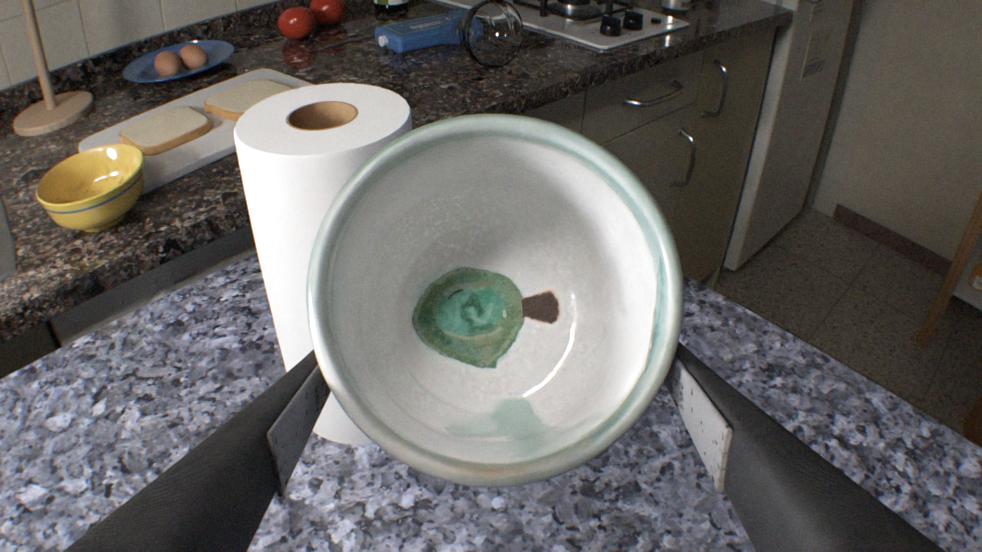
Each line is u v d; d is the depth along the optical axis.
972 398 1.597
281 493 0.117
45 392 0.464
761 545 0.095
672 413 0.477
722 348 0.534
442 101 0.864
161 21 1.042
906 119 1.985
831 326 1.863
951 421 1.532
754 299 1.965
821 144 2.287
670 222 1.527
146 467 0.417
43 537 0.358
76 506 0.382
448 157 0.164
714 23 1.259
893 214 2.166
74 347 0.509
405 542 0.387
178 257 0.652
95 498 0.390
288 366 0.426
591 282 0.201
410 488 0.421
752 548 0.381
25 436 0.425
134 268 0.590
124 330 0.530
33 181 0.696
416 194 0.179
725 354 0.528
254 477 0.105
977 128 1.790
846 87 2.114
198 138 0.749
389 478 0.426
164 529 0.079
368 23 1.171
